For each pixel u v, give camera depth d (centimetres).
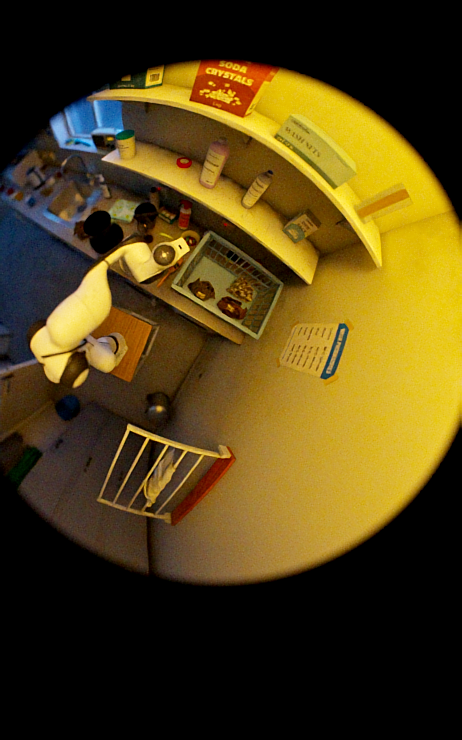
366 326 36.7
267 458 42.0
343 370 38.1
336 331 47.2
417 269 22.4
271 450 43.2
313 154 21.4
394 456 12.5
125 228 88.1
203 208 85.5
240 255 86.8
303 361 54.9
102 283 34.0
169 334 184.8
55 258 137.7
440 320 13.9
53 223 69.2
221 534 26.8
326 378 42.1
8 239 97.5
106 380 161.5
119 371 91.8
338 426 29.9
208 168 43.7
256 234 60.3
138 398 172.6
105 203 82.1
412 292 23.6
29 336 23.1
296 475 29.8
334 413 33.3
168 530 41.7
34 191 54.9
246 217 59.2
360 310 40.9
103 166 64.9
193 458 77.3
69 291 147.3
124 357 93.0
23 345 121.3
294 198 52.7
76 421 106.3
